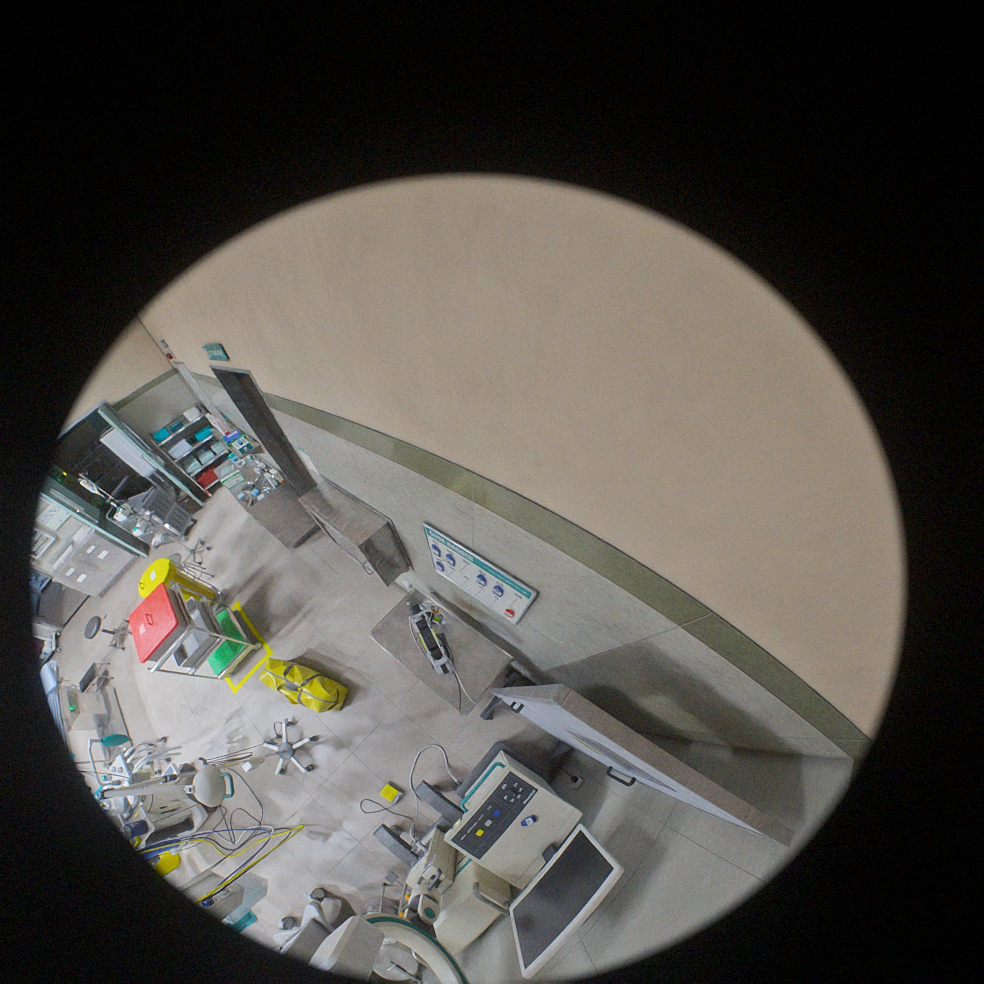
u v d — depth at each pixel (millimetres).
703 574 366
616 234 121
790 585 259
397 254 228
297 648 2299
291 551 2847
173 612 1434
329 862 1408
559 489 450
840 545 178
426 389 440
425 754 1895
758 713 473
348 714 2031
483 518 681
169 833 1026
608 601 602
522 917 571
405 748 1914
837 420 118
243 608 2489
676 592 431
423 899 777
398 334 358
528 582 799
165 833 998
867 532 145
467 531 795
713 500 275
